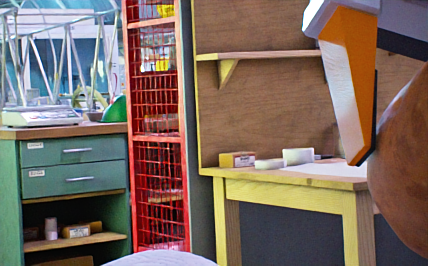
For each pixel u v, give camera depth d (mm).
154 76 3677
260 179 2975
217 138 3296
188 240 3303
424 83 301
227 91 3315
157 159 5657
